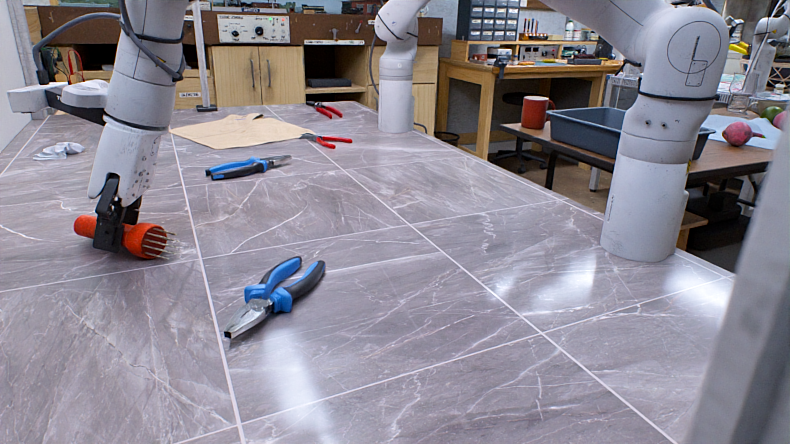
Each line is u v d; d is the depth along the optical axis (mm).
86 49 2699
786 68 2446
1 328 509
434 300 584
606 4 633
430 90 3088
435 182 991
